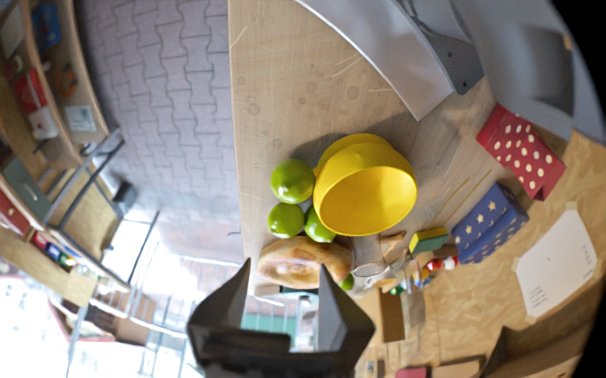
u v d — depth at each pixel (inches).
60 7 13.93
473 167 7.76
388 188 9.54
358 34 4.78
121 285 51.83
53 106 23.38
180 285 162.98
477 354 8.10
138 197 71.54
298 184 8.34
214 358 3.32
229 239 86.75
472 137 6.49
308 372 3.24
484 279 10.89
